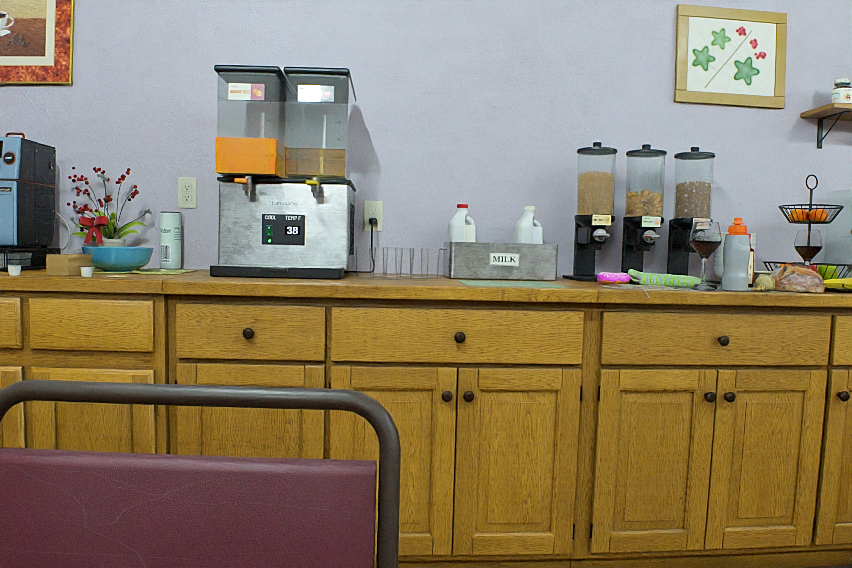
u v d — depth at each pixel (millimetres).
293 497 605
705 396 1757
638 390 1770
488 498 1764
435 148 2326
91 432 1664
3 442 1654
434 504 1755
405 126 2314
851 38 2389
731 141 2388
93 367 1673
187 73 2256
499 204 2353
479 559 1794
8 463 605
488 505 1765
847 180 2426
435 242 2348
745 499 1810
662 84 2358
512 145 2341
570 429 1762
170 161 2274
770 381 1788
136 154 2265
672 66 2356
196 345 1688
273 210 1978
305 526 600
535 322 1736
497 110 2329
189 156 2276
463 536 1765
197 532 597
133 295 1667
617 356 1756
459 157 2333
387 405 1730
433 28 2296
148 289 1643
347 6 2273
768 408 1795
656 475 1789
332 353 1710
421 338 1721
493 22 2307
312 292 1668
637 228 2192
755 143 2394
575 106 2345
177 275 1873
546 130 2344
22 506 596
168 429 1718
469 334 1728
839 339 1792
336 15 2273
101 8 2222
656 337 1759
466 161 2335
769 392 1801
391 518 613
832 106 2206
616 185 2373
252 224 1977
